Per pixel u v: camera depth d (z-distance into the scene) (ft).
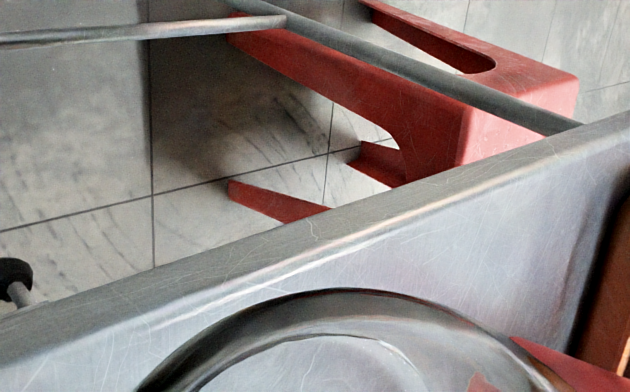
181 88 3.233
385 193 0.839
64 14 2.705
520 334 1.190
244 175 3.748
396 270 0.804
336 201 4.421
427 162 2.591
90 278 3.293
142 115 3.140
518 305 1.128
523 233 1.025
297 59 2.961
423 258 0.839
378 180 4.025
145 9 2.943
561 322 1.325
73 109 2.890
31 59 2.683
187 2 3.074
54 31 1.842
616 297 1.283
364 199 0.820
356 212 0.780
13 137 2.755
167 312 0.575
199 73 3.272
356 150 4.359
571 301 1.317
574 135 1.133
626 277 1.251
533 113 1.689
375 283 0.783
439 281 0.893
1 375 0.485
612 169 1.187
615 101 7.087
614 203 1.267
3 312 3.034
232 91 3.457
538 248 1.091
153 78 3.105
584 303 1.382
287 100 3.754
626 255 1.243
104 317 0.552
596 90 6.637
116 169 3.156
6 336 0.519
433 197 0.838
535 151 1.038
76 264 3.206
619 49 6.639
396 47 4.236
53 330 0.530
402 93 2.578
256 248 0.681
